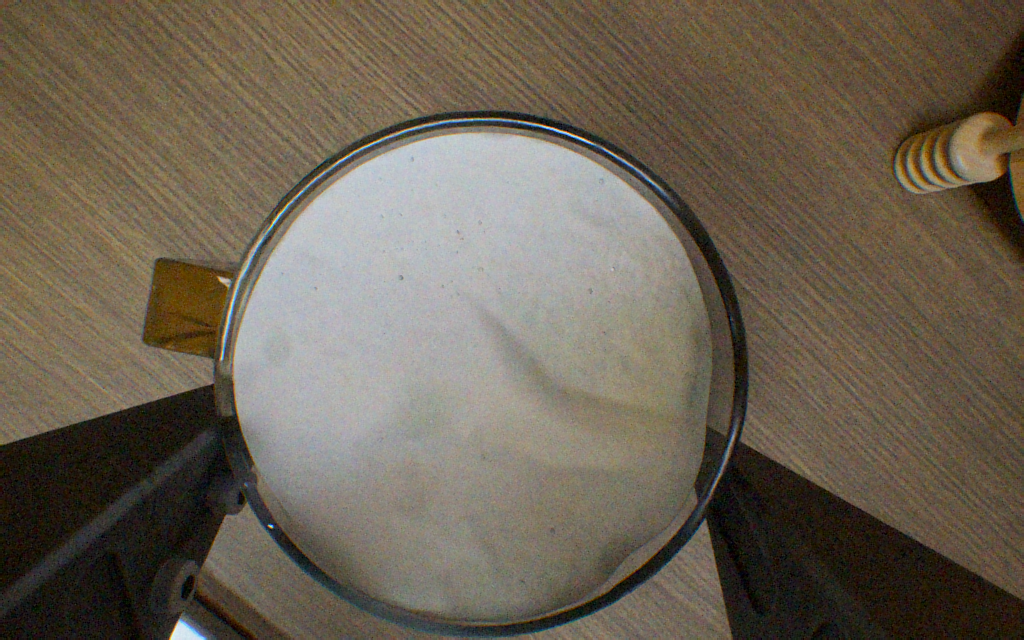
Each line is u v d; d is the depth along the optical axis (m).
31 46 0.172
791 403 0.191
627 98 0.180
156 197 0.177
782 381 0.190
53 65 0.173
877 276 0.188
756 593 0.073
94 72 0.173
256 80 0.176
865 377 0.191
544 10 0.177
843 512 0.074
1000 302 0.191
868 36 0.182
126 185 0.177
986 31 0.183
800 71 0.182
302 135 0.177
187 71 0.174
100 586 0.053
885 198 0.186
